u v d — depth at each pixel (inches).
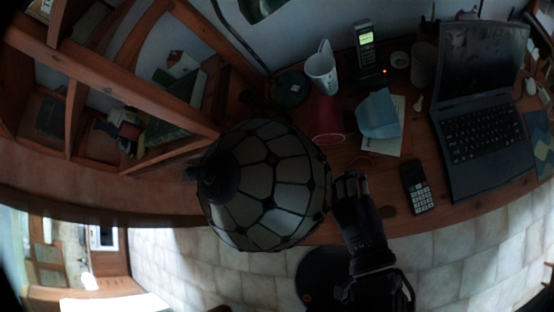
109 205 25.81
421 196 12.43
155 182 38.53
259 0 5.51
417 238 32.42
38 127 8.94
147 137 18.91
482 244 22.72
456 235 27.60
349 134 16.42
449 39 7.33
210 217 7.59
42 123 9.70
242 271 49.42
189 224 45.18
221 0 13.19
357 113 14.64
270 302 42.80
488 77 8.39
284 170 7.16
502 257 17.40
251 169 6.93
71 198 17.65
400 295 5.41
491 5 6.97
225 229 7.28
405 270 31.30
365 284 6.40
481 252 22.16
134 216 30.55
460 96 11.03
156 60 18.64
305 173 7.45
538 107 5.88
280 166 7.15
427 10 12.68
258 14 6.17
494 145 9.43
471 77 9.11
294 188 7.12
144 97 8.49
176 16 12.23
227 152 7.18
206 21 14.25
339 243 15.07
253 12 6.18
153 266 71.72
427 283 27.38
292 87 20.28
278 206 6.85
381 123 12.69
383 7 13.97
